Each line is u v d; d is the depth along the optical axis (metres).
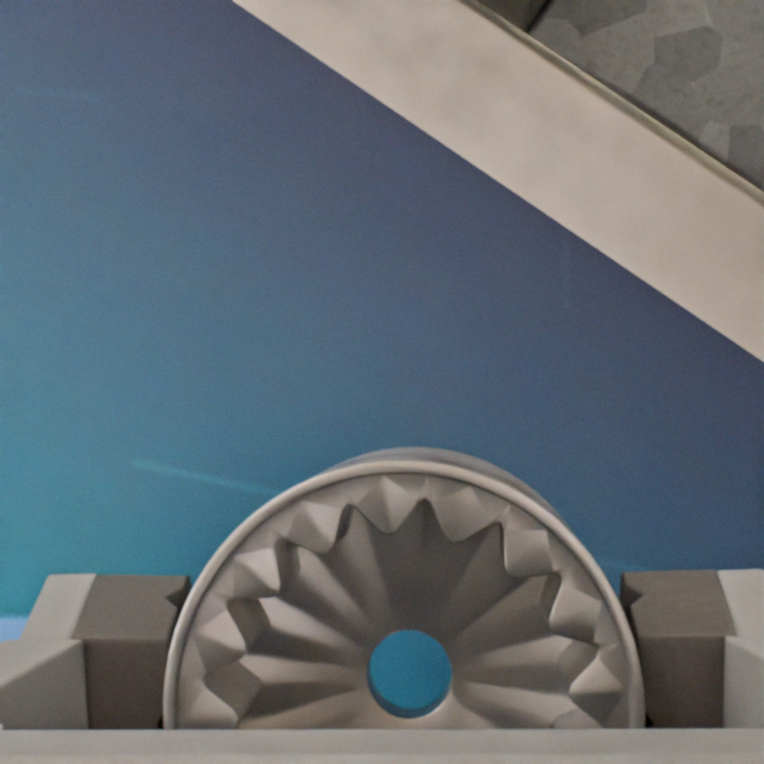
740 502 0.267
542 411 0.269
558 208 0.276
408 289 0.272
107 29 0.279
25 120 0.276
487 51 0.280
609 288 0.272
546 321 0.271
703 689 0.177
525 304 0.272
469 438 0.268
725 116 0.535
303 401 0.269
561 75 0.280
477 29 0.281
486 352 0.270
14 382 0.269
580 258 0.273
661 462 0.268
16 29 0.279
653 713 0.178
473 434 0.268
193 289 0.272
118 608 0.184
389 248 0.273
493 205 0.274
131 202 0.274
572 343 0.271
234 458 0.267
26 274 0.272
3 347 0.270
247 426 0.268
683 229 0.275
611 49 0.539
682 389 0.270
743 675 0.173
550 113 0.278
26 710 0.172
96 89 0.277
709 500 0.267
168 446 0.267
